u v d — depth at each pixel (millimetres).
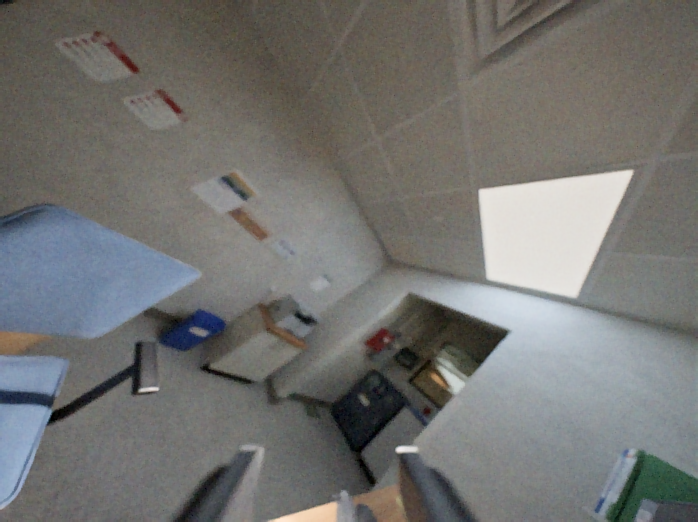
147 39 1110
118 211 1294
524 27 639
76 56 1017
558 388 1049
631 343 1077
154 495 763
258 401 1653
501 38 691
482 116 891
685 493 511
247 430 1326
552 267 1253
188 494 836
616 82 610
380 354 2443
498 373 1215
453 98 908
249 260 1843
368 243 2539
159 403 1070
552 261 1220
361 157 1612
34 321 502
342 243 2326
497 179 1060
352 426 2167
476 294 1778
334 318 2343
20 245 420
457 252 1765
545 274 1329
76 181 1162
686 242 782
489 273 1696
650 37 527
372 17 870
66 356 949
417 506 51
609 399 944
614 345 1099
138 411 967
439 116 1004
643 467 565
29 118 1013
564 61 641
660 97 583
